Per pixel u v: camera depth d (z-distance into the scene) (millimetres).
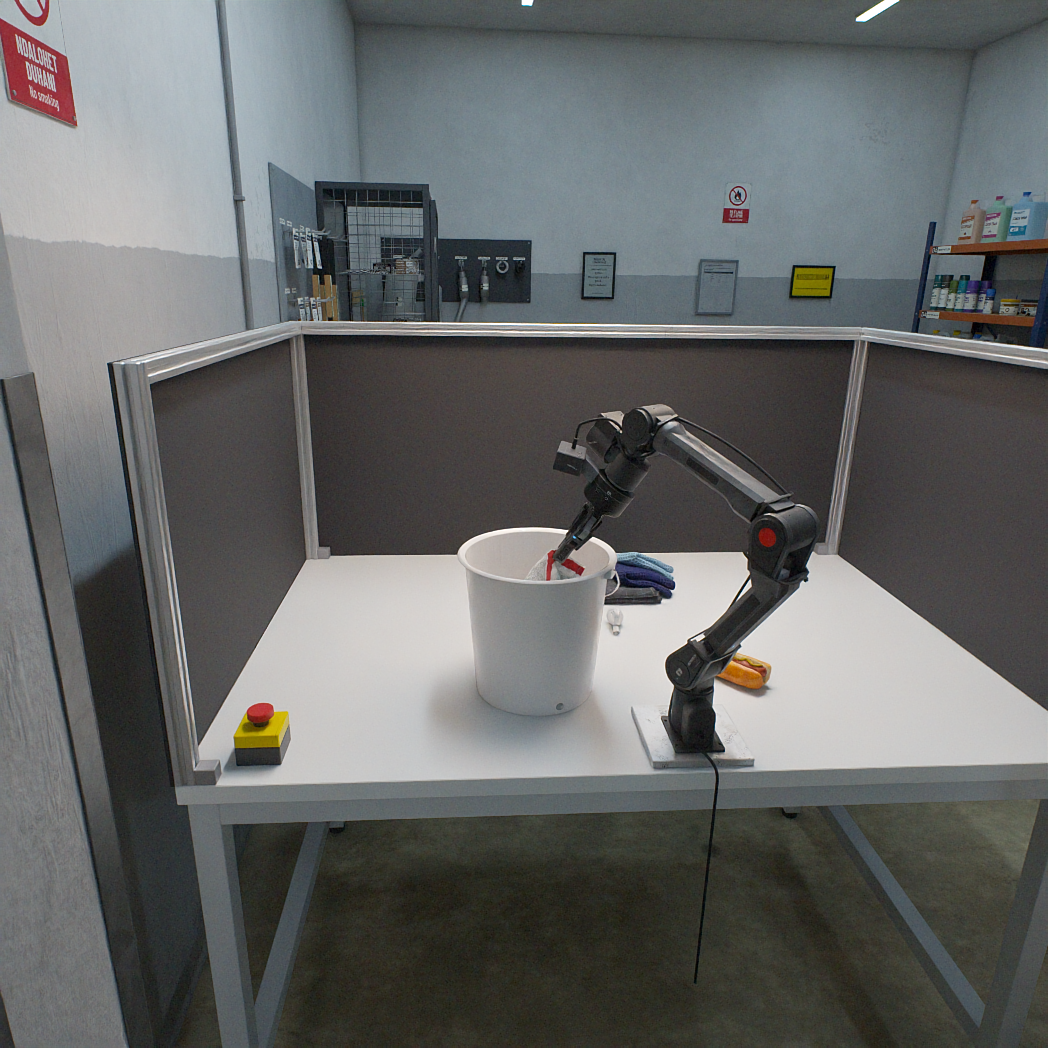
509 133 5325
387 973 1799
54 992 673
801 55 5339
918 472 1728
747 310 5852
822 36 5166
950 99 5516
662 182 5514
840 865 2155
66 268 1206
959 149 5600
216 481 1302
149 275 1541
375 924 1935
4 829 602
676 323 5833
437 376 1915
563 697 1301
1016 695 1394
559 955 1854
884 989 1778
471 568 1247
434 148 5311
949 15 4728
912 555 1753
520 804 1170
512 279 5613
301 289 3056
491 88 5229
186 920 1702
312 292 3301
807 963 1843
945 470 1630
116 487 1376
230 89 2070
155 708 1542
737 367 1957
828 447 2040
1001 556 1459
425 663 1478
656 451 1207
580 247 5600
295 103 3055
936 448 1661
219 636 1313
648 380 1953
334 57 4142
